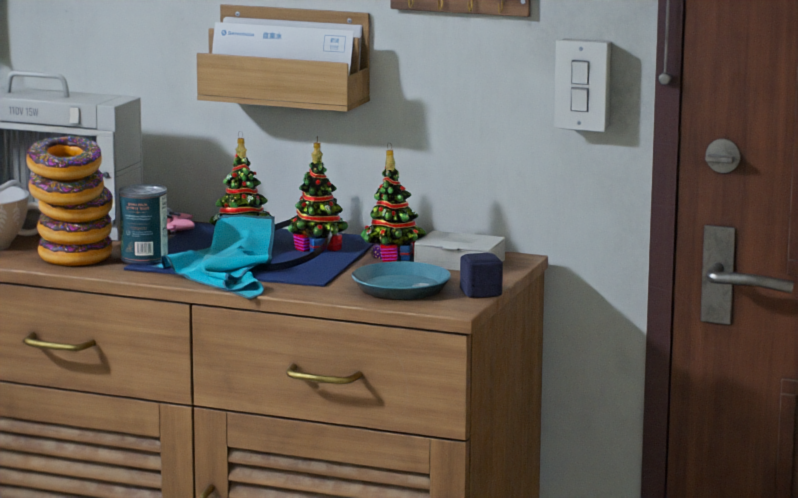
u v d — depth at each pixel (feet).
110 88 10.801
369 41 10.232
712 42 9.655
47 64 10.896
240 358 9.501
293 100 10.128
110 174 10.225
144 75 10.715
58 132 10.273
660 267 9.978
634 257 10.030
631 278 10.060
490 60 10.053
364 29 10.214
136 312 9.634
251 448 9.589
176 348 9.605
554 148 10.043
